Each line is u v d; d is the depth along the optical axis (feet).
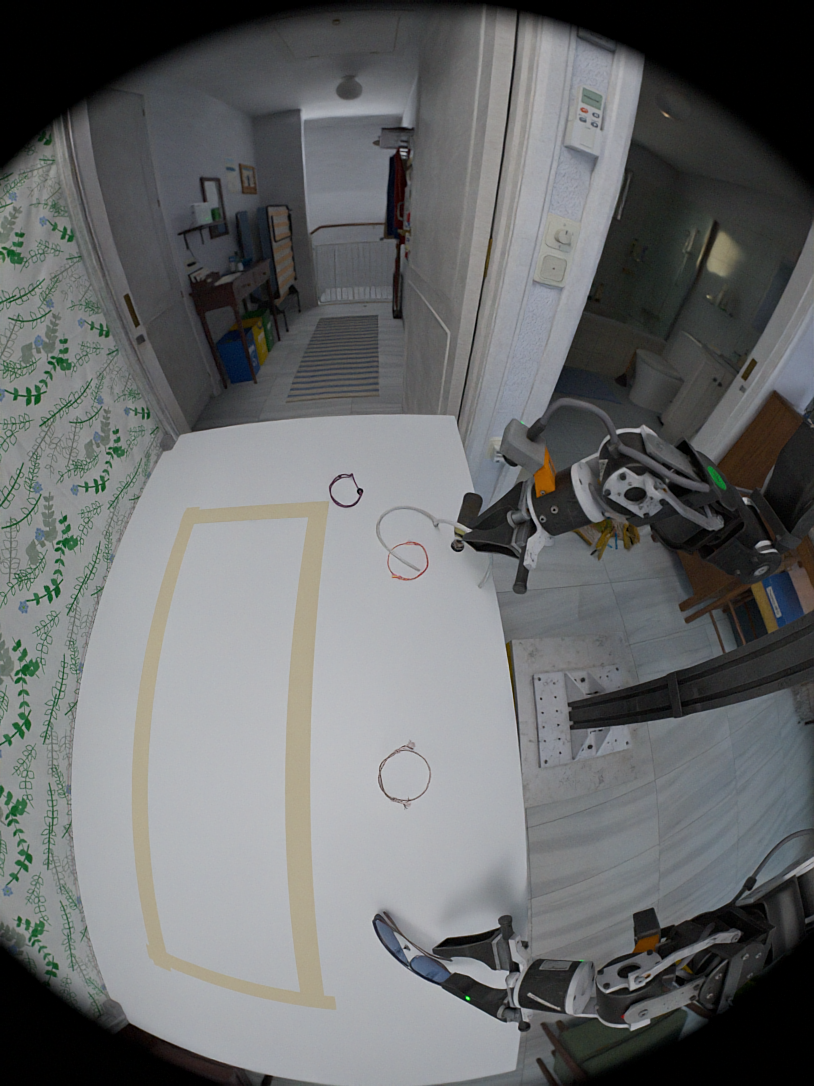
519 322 1.866
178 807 0.905
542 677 1.982
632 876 2.014
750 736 2.710
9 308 0.402
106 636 1.260
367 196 7.712
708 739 2.841
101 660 1.190
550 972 0.311
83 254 0.656
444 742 1.152
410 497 1.777
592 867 2.194
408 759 1.114
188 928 0.573
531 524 0.951
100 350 1.120
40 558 0.925
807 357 1.226
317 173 6.498
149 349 1.915
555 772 1.671
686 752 2.804
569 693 1.880
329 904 0.766
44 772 0.675
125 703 1.104
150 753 1.007
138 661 1.220
